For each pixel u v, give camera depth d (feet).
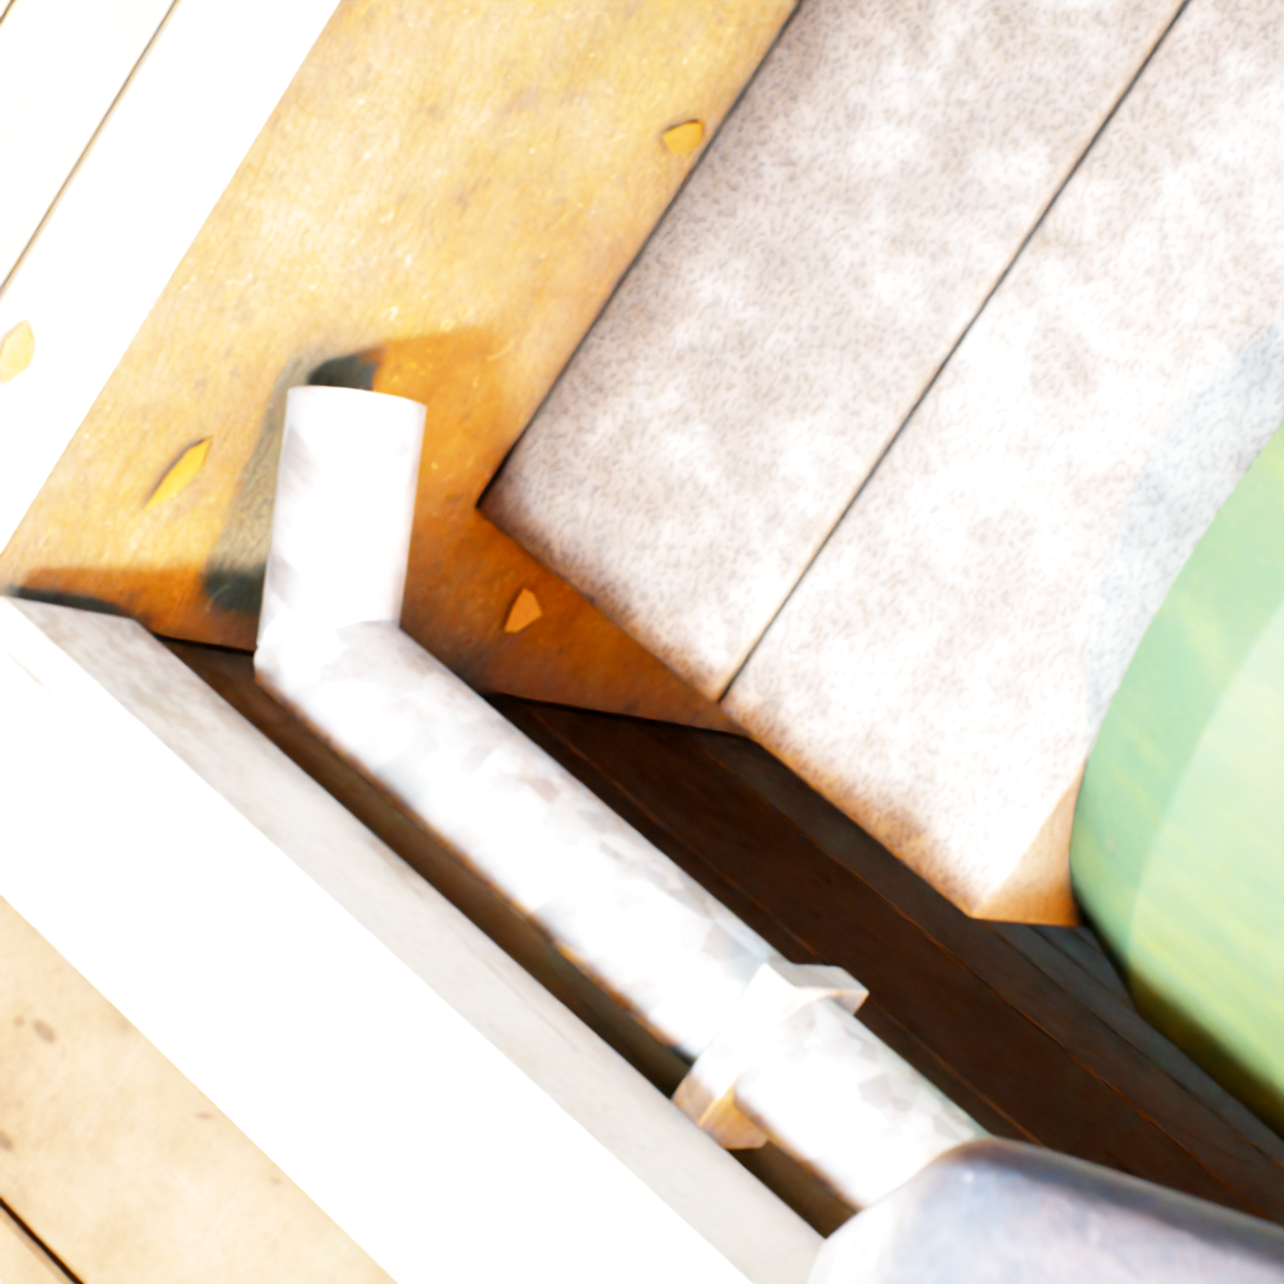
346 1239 5.454
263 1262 5.520
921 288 6.404
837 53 6.531
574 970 6.037
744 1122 5.655
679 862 6.972
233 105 5.636
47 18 5.233
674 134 6.537
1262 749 5.815
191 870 5.583
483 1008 5.428
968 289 6.361
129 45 5.390
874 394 6.427
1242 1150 7.510
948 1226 0.402
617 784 7.214
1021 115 6.346
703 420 6.585
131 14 5.354
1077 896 6.442
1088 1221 0.402
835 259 6.491
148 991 5.599
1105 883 6.228
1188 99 6.201
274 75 5.664
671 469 6.607
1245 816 5.861
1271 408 6.075
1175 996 6.199
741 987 5.560
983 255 6.354
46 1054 5.752
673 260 6.648
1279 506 5.847
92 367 5.767
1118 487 6.190
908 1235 0.405
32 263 5.535
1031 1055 7.213
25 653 5.777
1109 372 6.219
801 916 7.135
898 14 6.480
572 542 6.690
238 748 5.836
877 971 7.103
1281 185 6.106
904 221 6.433
